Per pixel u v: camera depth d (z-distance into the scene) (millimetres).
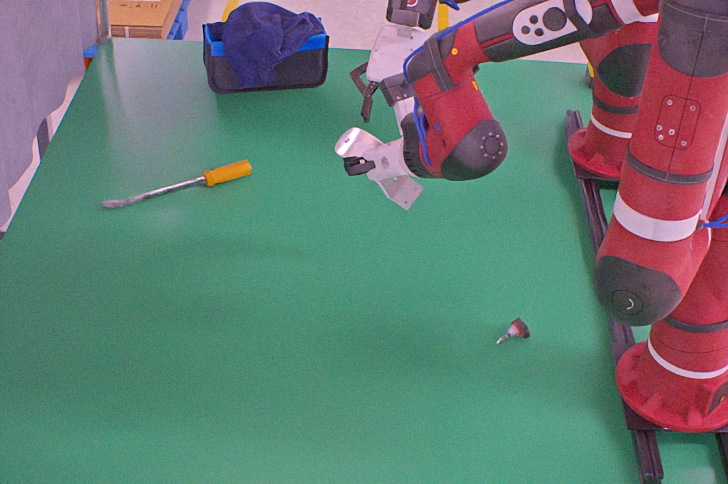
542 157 2366
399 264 2045
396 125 2446
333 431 1701
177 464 1632
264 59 2434
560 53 4756
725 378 1675
